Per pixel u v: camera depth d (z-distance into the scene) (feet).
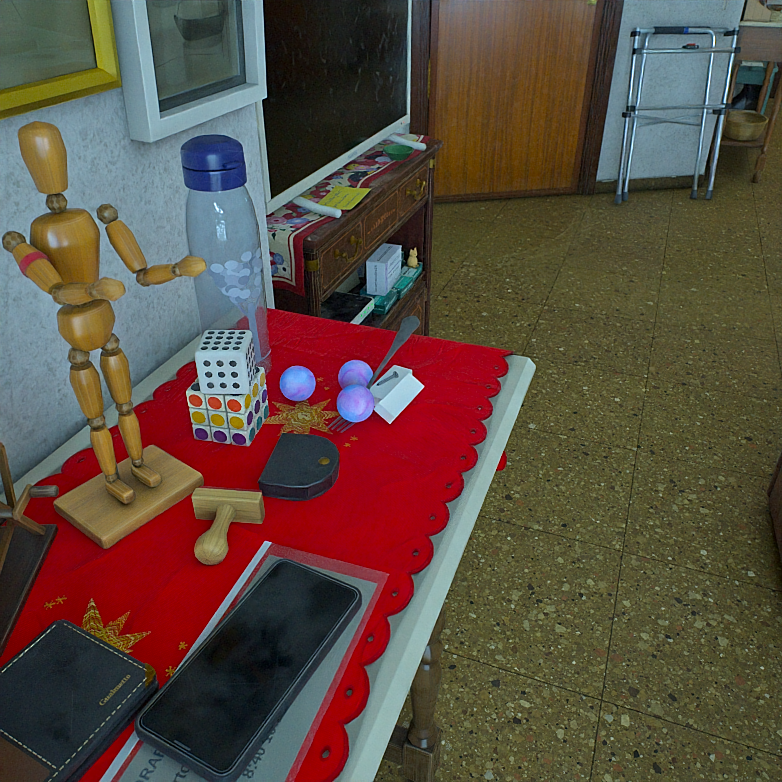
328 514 1.926
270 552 1.808
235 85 2.730
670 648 4.664
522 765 4.015
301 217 4.269
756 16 11.723
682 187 12.772
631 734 4.169
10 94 1.787
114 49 2.061
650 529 5.581
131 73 2.162
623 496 5.903
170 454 2.144
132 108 2.224
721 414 6.890
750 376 7.469
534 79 11.288
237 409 2.103
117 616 1.643
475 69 11.030
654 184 12.631
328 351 2.661
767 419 6.820
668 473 6.150
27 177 1.942
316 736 1.397
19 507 1.585
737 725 4.216
